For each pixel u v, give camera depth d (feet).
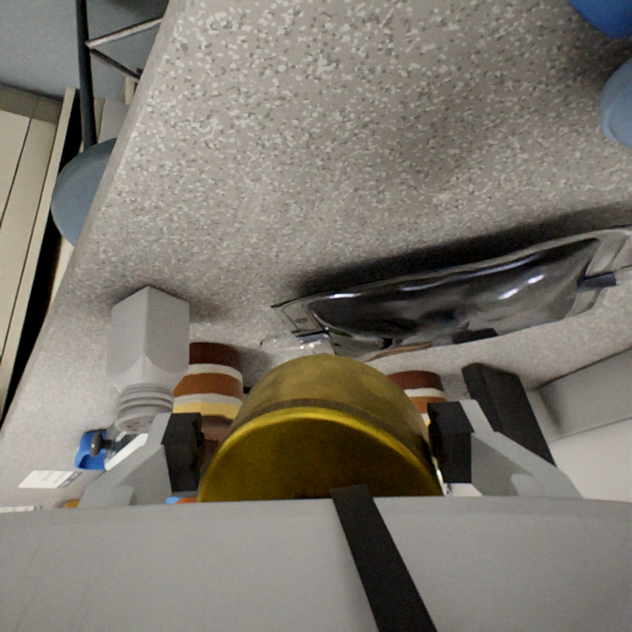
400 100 0.923
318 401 0.517
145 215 1.120
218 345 1.645
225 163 1.012
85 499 0.465
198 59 0.824
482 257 1.362
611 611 0.327
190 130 0.939
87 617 0.344
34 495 3.013
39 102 4.442
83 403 1.959
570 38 0.851
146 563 0.371
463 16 0.803
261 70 0.849
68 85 4.412
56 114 4.443
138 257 1.243
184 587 0.352
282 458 0.503
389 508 0.394
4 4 3.834
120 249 1.211
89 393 1.887
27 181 3.659
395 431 0.503
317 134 0.971
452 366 1.956
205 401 1.519
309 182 1.076
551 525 0.371
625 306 1.653
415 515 0.385
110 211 1.100
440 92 0.916
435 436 0.546
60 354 1.618
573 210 1.227
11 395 4.339
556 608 0.326
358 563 0.336
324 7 0.772
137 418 1.172
